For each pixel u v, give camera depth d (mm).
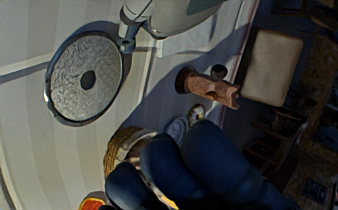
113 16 242
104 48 258
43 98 203
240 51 690
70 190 320
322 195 4916
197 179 66
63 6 155
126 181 58
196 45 463
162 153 58
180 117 544
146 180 490
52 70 192
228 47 617
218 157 55
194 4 102
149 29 131
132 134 377
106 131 361
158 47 374
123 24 122
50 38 166
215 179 57
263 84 1212
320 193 4961
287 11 2767
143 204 62
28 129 196
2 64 116
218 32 528
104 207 60
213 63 594
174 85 490
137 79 374
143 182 66
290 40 1019
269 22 2458
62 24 171
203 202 68
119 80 327
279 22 2736
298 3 2977
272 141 5168
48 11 139
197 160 54
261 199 64
